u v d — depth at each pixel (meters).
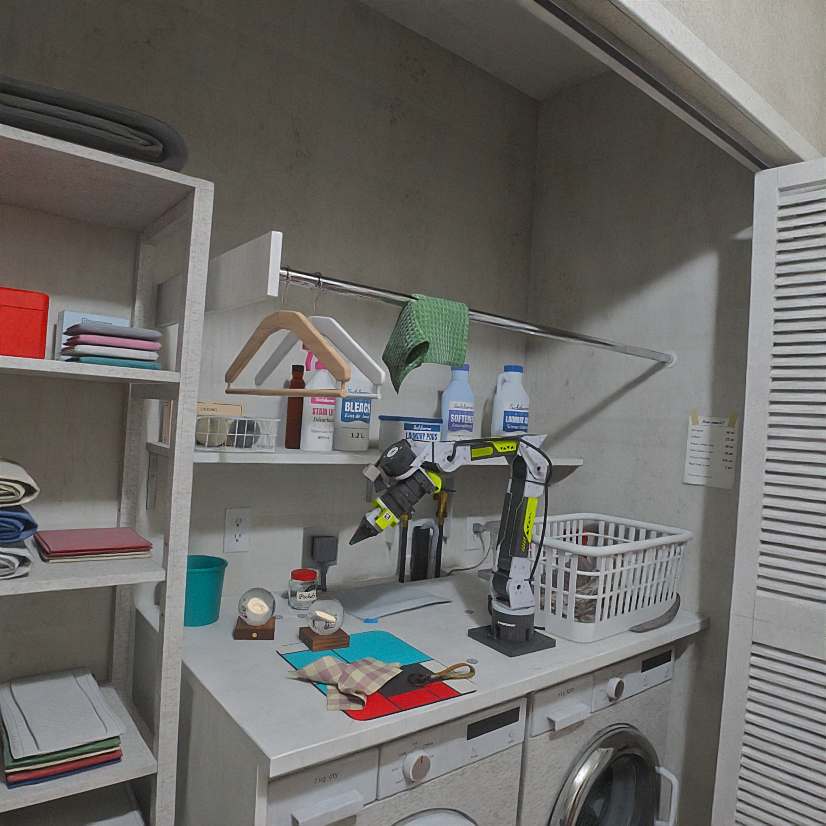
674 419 1.745
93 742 1.021
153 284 1.412
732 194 1.645
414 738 1.079
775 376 1.329
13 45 1.214
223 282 1.078
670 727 1.688
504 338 2.142
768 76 1.260
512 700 1.247
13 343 0.942
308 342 0.916
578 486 1.993
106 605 1.368
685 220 1.751
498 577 1.344
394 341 1.181
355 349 0.927
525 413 1.936
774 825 1.263
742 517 1.359
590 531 1.945
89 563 1.067
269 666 1.139
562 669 1.229
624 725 1.525
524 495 1.331
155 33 1.389
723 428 1.630
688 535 1.599
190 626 1.311
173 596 1.069
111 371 0.997
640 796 1.546
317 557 1.661
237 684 1.053
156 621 1.326
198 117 1.461
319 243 1.679
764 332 1.347
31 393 1.264
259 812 0.867
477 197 2.042
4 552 0.942
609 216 1.958
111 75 1.335
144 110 1.383
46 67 1.255
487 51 1.936
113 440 1.369
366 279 1.779
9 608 1.248
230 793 0.934
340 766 0.982
